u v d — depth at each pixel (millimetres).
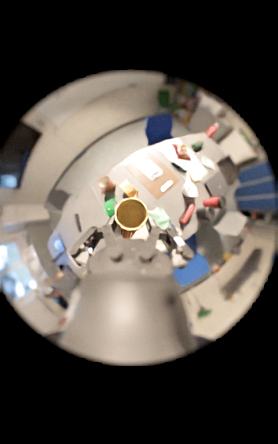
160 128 465
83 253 68
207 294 628
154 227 108
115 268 52
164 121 363
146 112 714
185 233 451
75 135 716
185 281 439
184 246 70
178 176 423
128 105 477
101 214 535
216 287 593
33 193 952
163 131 508
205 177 377
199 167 376
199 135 301
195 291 928
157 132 524
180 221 444
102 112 501
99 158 1239
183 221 408
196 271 458
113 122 838
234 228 343
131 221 194
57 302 574
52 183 1336
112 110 524
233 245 843
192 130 698
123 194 496
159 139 616
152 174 448
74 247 65
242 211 628
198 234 1072
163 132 523
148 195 472
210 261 1032
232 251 803
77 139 834
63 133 507
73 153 1100
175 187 436
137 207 189
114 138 1139
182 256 64
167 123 384
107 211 394
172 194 445
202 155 348
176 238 83
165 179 439
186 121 659
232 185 301
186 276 482
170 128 449
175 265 58
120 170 484
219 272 824
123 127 1066
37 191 1043
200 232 1061
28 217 898
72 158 1207
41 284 655
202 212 341
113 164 1207
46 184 1177
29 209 967
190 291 1026
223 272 724
